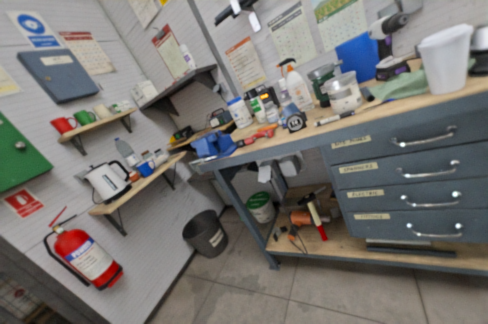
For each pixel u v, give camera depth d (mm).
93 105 1370
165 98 1743
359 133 596
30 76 1142
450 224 659
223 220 2090
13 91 1074
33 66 1109
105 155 1372
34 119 1120
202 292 1407
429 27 888
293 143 709
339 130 616
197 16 1283
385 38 735
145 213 1519
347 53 899
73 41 1347
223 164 918
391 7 859
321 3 994
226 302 1255
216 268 1546
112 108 1375
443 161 570
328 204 1305
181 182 1845
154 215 1574
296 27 1092
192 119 1789
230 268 1482
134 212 1455
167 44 1481
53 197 1120
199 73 1370
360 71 906
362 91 744
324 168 1493
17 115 1071
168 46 1487
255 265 1403
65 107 1242
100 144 1359
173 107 1796
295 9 1051
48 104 1180
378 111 579
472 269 728
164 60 1570
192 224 1802
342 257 986
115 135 1450
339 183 753
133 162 1415
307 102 1008
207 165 970
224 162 909
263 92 1266
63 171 1176
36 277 1015
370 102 666
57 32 1287
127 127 1529
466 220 631
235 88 1446
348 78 632
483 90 441
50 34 1253
